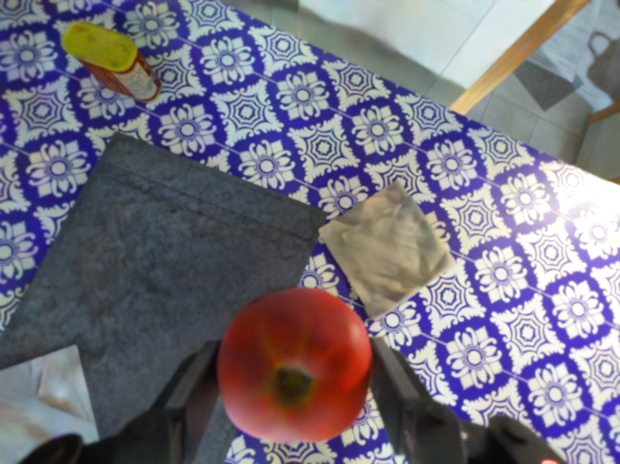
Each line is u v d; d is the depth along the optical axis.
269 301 0.098
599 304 0.449
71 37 0.359
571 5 0.652
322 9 0.491
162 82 0.444
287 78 0.463
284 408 0.085
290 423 0.084
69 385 0.367
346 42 0.532
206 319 0.394
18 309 0.377
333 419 0.083
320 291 0.108
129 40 0.365
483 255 0.445
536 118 1.554
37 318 0.377
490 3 0.363
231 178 0.426
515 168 0.472
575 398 0.424
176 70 0.449
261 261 0.412
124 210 0.407
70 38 0.359
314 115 0.457
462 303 0.431
